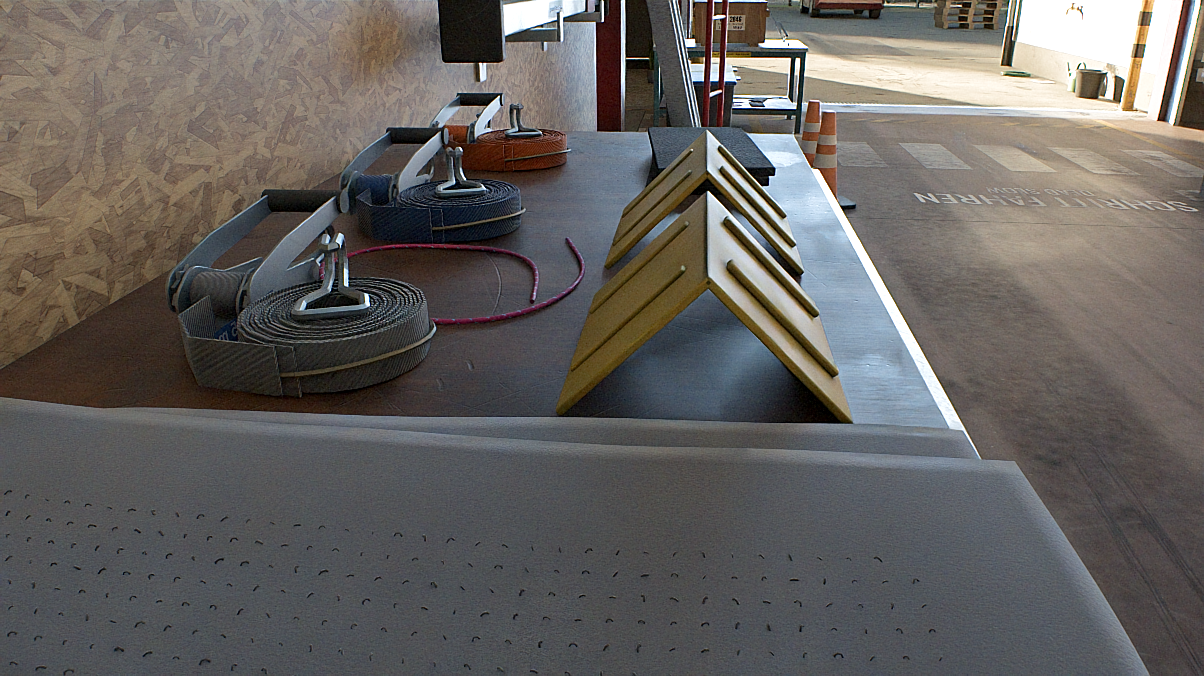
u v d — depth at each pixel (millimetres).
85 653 204
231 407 366
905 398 369
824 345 405
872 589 225
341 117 815
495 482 273
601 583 230
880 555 237
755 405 365
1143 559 1612
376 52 895
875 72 9597
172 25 540
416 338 399
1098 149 5450
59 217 449
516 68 1584
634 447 290
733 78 3984
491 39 1014
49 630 212
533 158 792
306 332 378
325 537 248
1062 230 3709
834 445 301
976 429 2096
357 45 844
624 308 395
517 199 609
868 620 215
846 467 278
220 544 245
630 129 6111
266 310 402
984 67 10244
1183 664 1356
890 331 438
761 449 288
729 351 417
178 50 549
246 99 638
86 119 466
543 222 633
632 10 10878
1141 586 1540
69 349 425
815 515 255
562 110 2135
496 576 233
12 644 206
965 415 2163
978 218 3889
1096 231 3695
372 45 883
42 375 397
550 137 813
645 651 207
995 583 223
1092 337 2614
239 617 218
